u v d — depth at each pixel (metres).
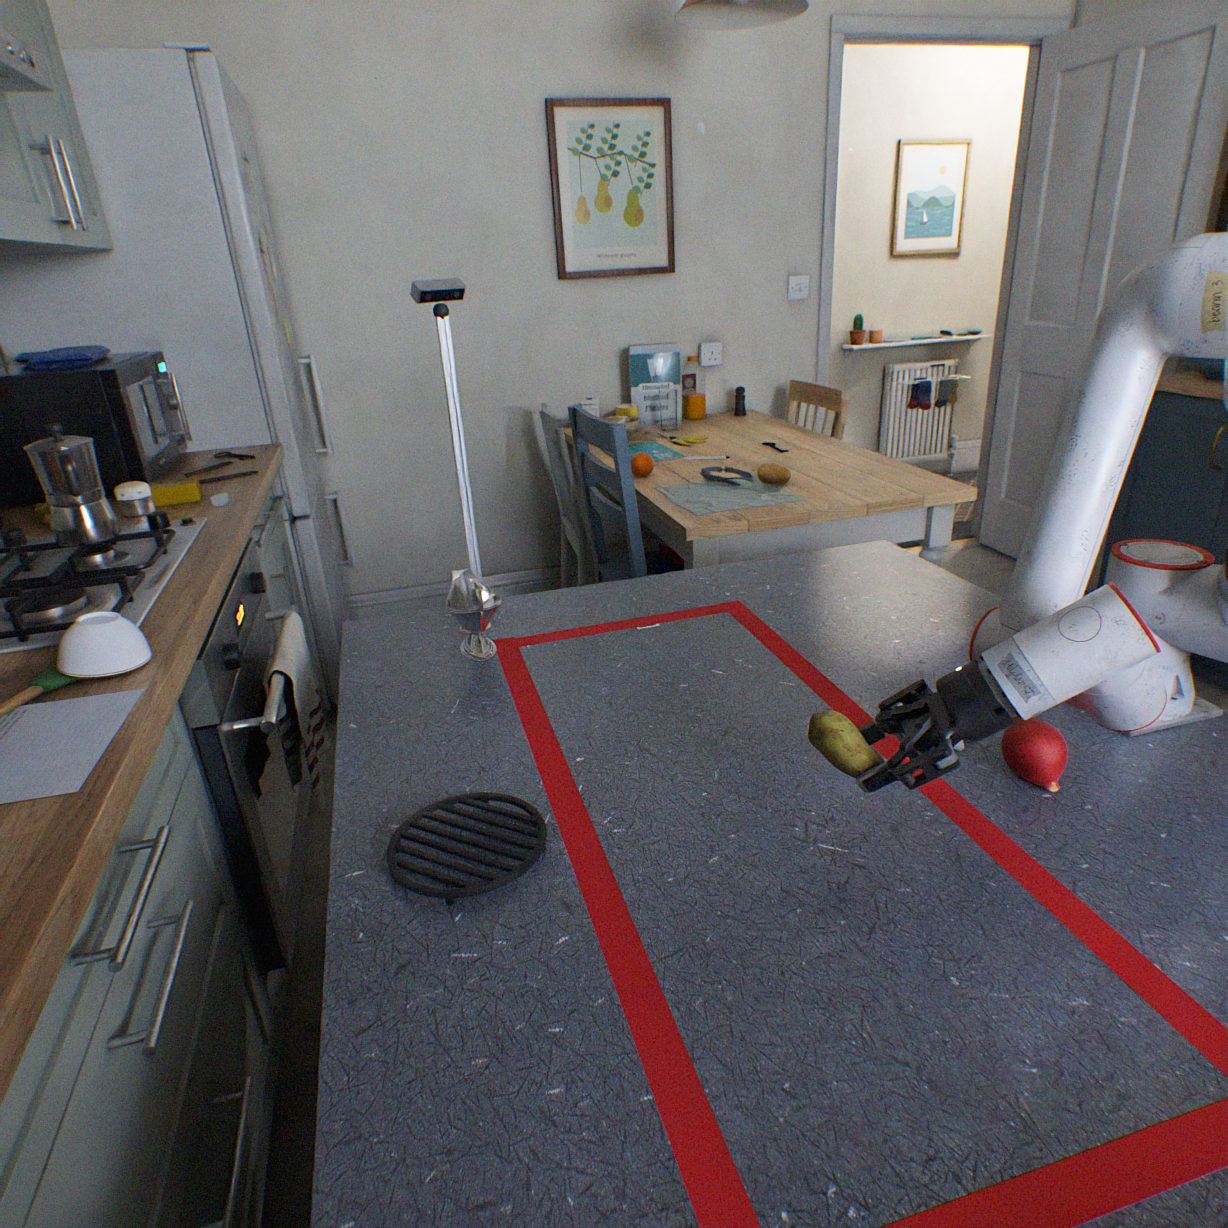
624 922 0.834
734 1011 0.730
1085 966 0.756
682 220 3.047
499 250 2.913
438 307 1.387
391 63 2.624
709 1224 0.571
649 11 2.769
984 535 3.927
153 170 2.047
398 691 1.318
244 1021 1.239
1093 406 0.872
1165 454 2.646
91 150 1.999
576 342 3.104
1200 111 2.616
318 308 2.822
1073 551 0.894
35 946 0.590
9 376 1.691
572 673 1.345
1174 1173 0.586
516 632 1.506
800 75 2.975
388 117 2.675
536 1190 0.598
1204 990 0.726
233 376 2.264
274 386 2.301
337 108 2.628
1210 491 2.510
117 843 0.882
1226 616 0.991
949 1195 0.580
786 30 2.908
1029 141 3.351
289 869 1.489
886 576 1.670
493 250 2.907
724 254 3.136
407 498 3.144
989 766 1.050
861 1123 0.631
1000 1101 0.642
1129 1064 0.665
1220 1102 0.632
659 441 2.877
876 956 0.779
